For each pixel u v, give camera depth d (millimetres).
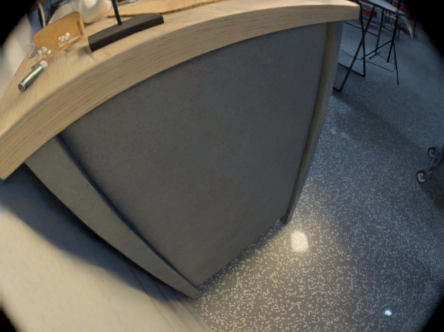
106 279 282
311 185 1103
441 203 904
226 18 172
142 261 376
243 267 900
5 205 131
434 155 982
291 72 353
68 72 131
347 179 1101
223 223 548
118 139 227
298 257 897
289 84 372
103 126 205
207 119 300
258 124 386
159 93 227
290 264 884
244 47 257
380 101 1514
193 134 300
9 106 127
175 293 770
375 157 1170
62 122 138
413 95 1600
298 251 913
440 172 901
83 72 127
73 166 187
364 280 779
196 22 159
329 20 262
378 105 1480
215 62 246
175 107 253
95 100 148
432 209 899
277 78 340
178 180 338
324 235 940
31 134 123
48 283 136
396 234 872
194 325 604
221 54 243
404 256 794
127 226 295
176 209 381
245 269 894
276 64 316
